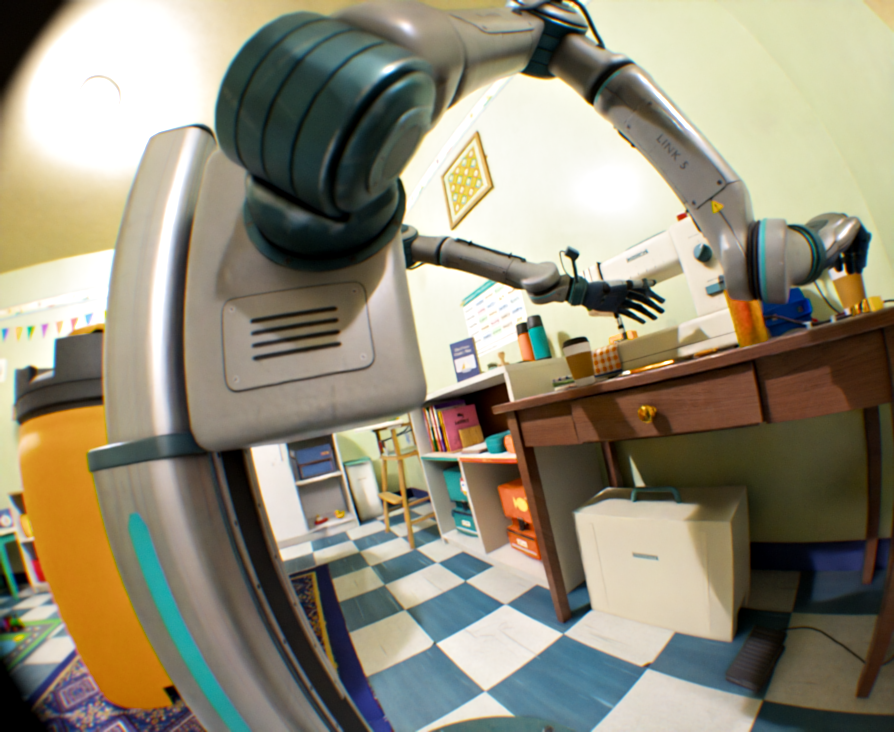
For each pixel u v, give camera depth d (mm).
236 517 206
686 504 726
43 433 299
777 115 551
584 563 894
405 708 548
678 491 757
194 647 111
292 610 249
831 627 410
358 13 87
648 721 411
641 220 977
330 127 94
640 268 693
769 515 760
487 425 1797
